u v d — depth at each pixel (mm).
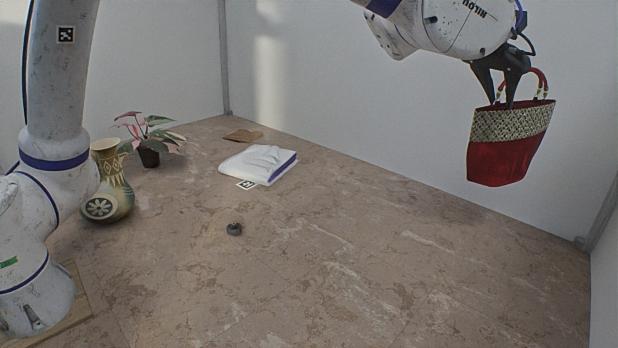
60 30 400
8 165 1039
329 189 1033
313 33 1211
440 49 264
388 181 1090
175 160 1224
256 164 1075
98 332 490
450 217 882
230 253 734
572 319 504
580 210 705
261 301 602
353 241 786
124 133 1429
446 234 806
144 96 1447
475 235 797
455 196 995
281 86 1452
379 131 1147
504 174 647
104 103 1304
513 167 642
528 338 483
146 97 1456
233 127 1614
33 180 485
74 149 529
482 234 800
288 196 987
